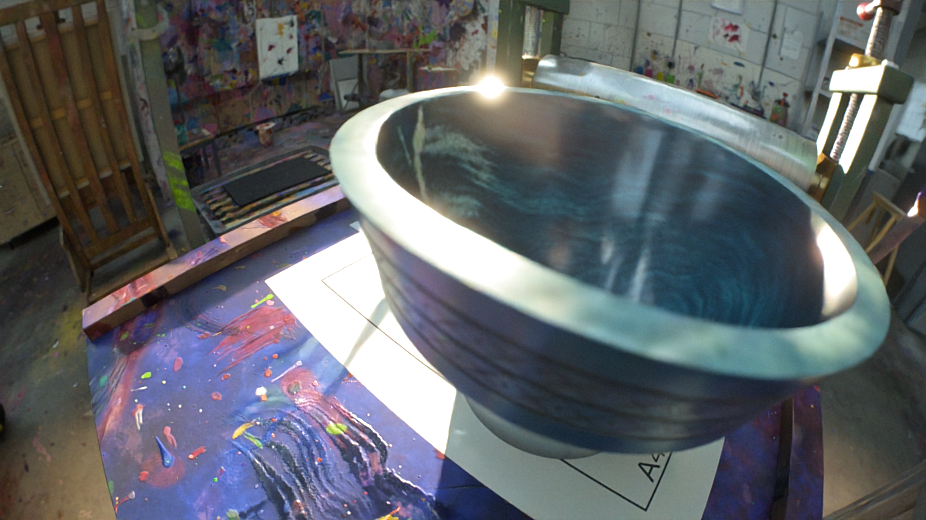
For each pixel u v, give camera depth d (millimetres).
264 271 224
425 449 136
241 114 3354
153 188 2433
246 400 146
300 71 3539
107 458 103
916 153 1419
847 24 899
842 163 213
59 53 773
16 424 672
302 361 169
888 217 1709
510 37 419
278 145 3119
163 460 111
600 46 2392
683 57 1972
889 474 574
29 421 705
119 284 1258
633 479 120
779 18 1322
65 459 659
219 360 162
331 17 3568
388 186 67
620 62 2350
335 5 3508
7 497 468
